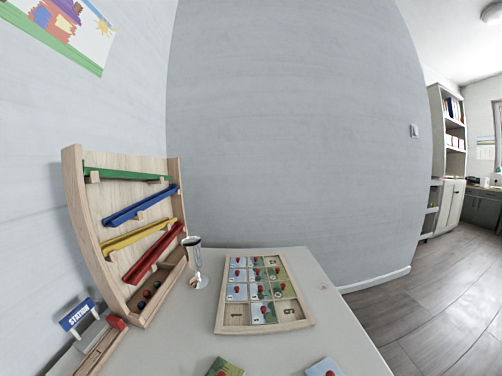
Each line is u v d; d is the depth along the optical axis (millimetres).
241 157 585
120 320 167
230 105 550
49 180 147
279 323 210
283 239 637
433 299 366
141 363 120
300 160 575
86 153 179
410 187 559
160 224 360
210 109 556
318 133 551
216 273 384
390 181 563
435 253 689
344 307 224
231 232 643
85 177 160
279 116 549
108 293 173
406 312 394
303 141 561
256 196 609
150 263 295
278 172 588
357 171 567
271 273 361
